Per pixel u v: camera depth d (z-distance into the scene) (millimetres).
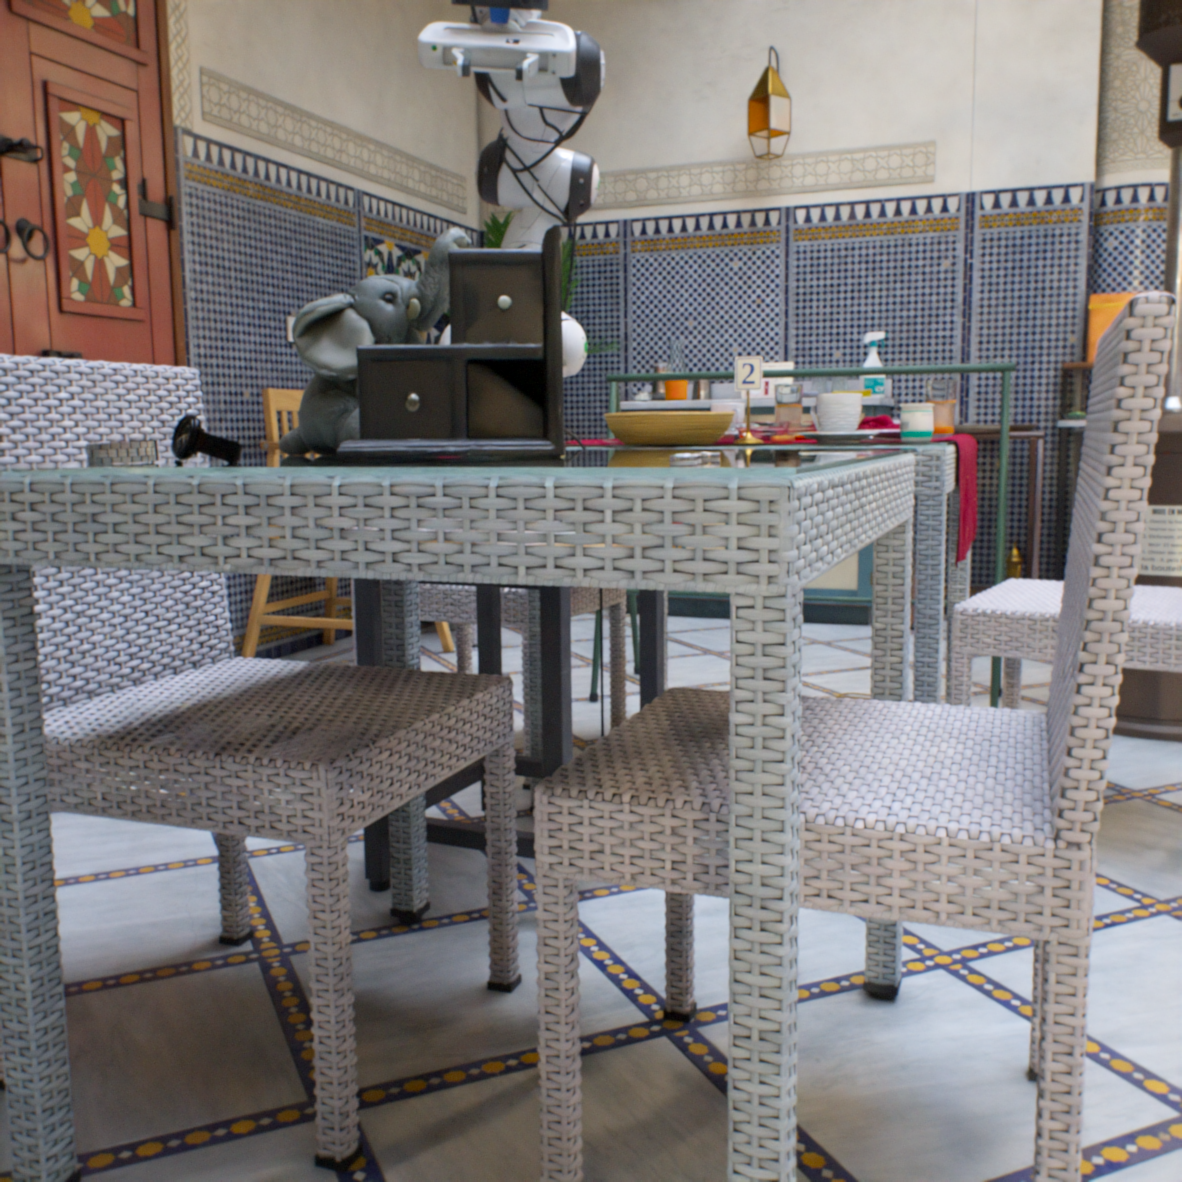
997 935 1829
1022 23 4567
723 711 1409
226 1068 1470
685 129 5090
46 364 1477
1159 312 885
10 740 1129
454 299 1209
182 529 1019
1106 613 925
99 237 3320
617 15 5134
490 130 5414
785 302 5027
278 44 4035
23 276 3082
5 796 1139
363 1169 1266
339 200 4406
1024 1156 1274
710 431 2230
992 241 4703
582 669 3906
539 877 1132
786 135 4941
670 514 858
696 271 5149
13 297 3055
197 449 1071
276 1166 1272
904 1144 1298
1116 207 4703
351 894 2021
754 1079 891
